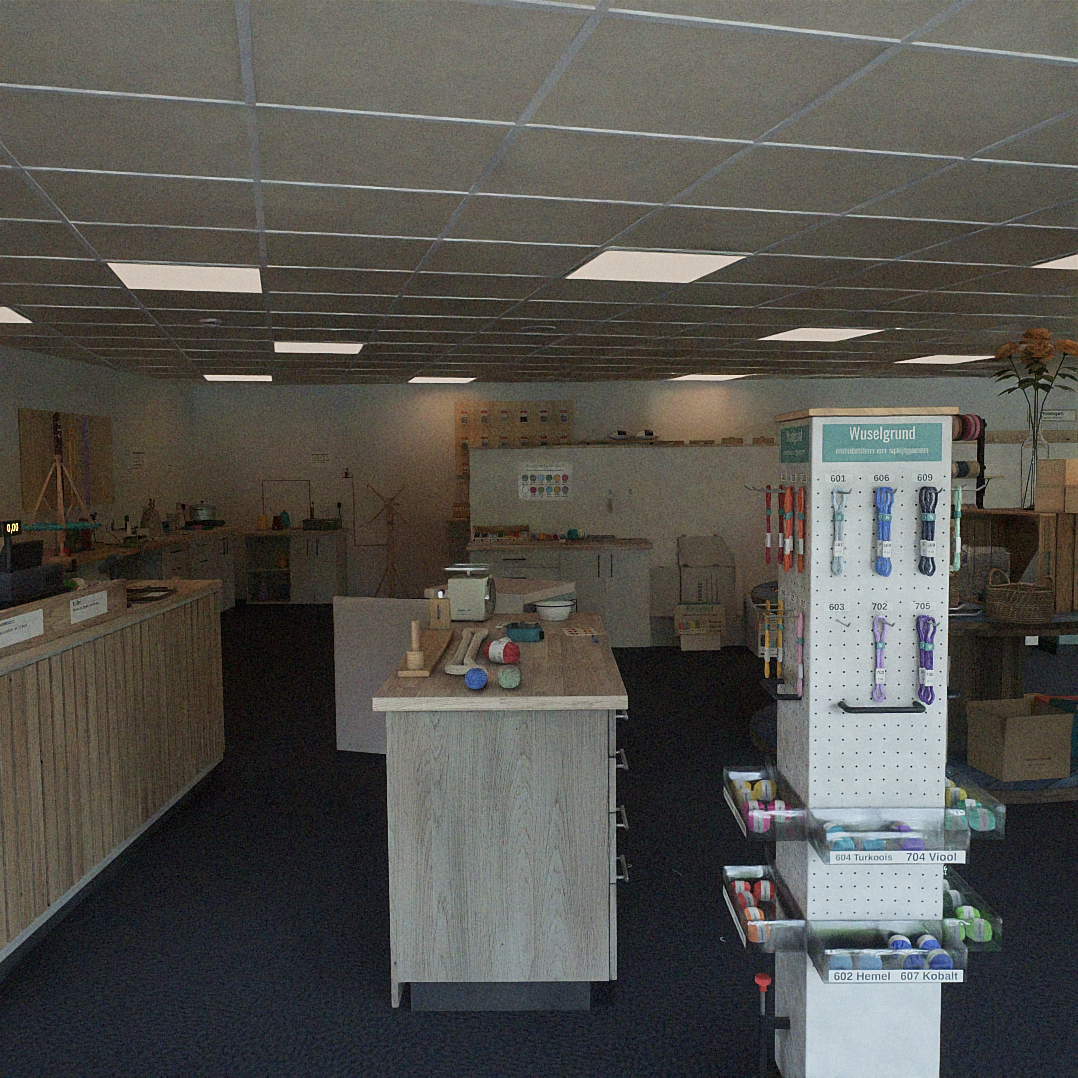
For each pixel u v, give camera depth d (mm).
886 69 2082
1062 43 1961
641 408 10048
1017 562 4767
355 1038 2495
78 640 3166
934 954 1808
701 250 3848
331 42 1921
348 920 3141
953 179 2907
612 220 3357
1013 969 2798
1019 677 4745
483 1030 2524
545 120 2371
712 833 3844
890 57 2007
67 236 3507
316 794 4347
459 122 2361
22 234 3470
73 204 3082
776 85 2165
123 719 3511
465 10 1791
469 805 2554
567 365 8342
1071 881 3375
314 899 3296
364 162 2685
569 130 2426
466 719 2538
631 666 7001
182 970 2840
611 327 6020
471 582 3679
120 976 2810
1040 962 2835
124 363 7812
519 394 10050
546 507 7689
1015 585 4299
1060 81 2159
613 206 3174
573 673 2779
